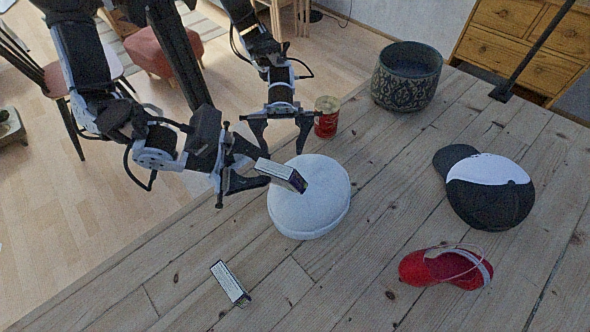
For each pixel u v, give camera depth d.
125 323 0.525
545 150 0.753
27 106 2.067
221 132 0.496
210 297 0.549
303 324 0.516
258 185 0.496
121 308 0.541
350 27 2.665
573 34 1.230
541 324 0.506
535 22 1.323
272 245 0.611
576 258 0.576
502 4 1.377
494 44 1.503
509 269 0.566
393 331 0.505
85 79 0.507
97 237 1.410
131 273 0.582
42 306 0.547
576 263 0.570
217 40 2.583
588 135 0.782
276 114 0.563
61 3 0.456
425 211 0.651
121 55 2.459
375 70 0.828
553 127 0.804
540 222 0.626
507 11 1.378
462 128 0.812
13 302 1.231
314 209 0.558
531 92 1.876
